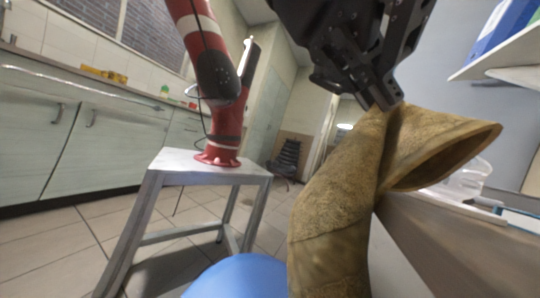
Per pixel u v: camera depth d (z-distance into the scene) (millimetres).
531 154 590
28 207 829
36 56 696
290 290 213
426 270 64
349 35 124
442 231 71
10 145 714
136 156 1042
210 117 1495
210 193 1402
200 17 326
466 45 696
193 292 248
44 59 708
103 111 867
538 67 535
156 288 588
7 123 697
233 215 1133
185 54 1687
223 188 1592
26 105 712
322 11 124
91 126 830
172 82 1578
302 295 114
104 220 845
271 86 2315
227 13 1949
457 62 697
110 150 931
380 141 138
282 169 2417
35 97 721
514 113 616
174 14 326
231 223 1032
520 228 143
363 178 124
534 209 381
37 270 610
